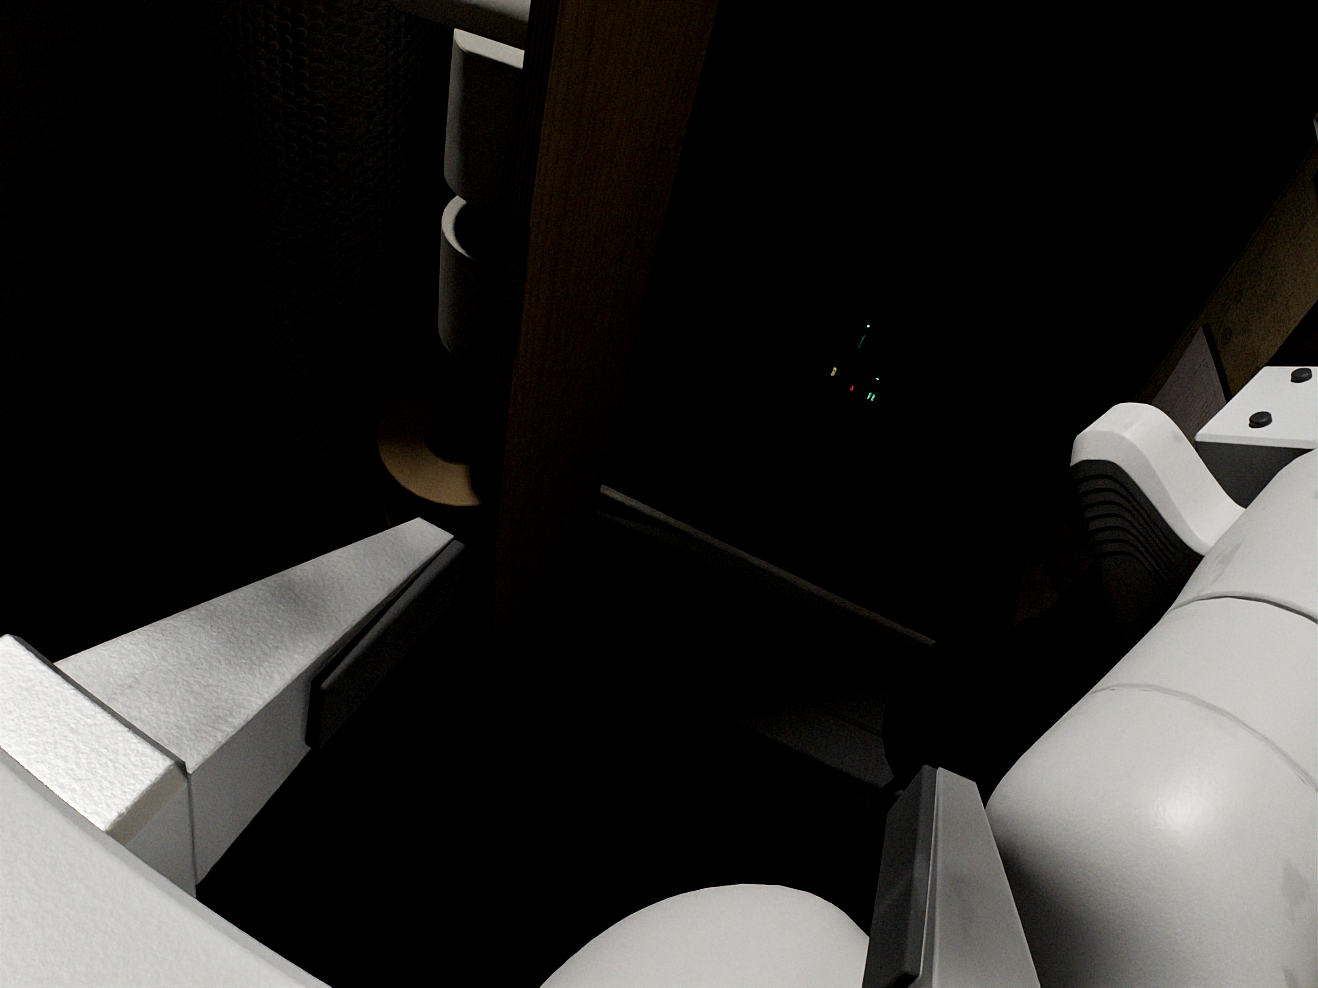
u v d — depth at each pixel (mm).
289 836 4060
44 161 1319
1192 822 104
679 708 2814
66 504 1750
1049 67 6053
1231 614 132
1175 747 114
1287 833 100
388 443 808
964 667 815
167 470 2094
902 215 5013
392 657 103
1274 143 2866
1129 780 114
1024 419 4763
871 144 5253
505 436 608
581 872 3957
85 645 1990
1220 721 114
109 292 1638
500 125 517
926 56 5930
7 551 1602
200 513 2322
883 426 5217
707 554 1091
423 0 437
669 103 613
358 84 698
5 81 1154
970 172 4892
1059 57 6079
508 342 543
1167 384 1280
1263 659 120
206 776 70
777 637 6242
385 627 97
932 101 5524
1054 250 4963
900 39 5356
